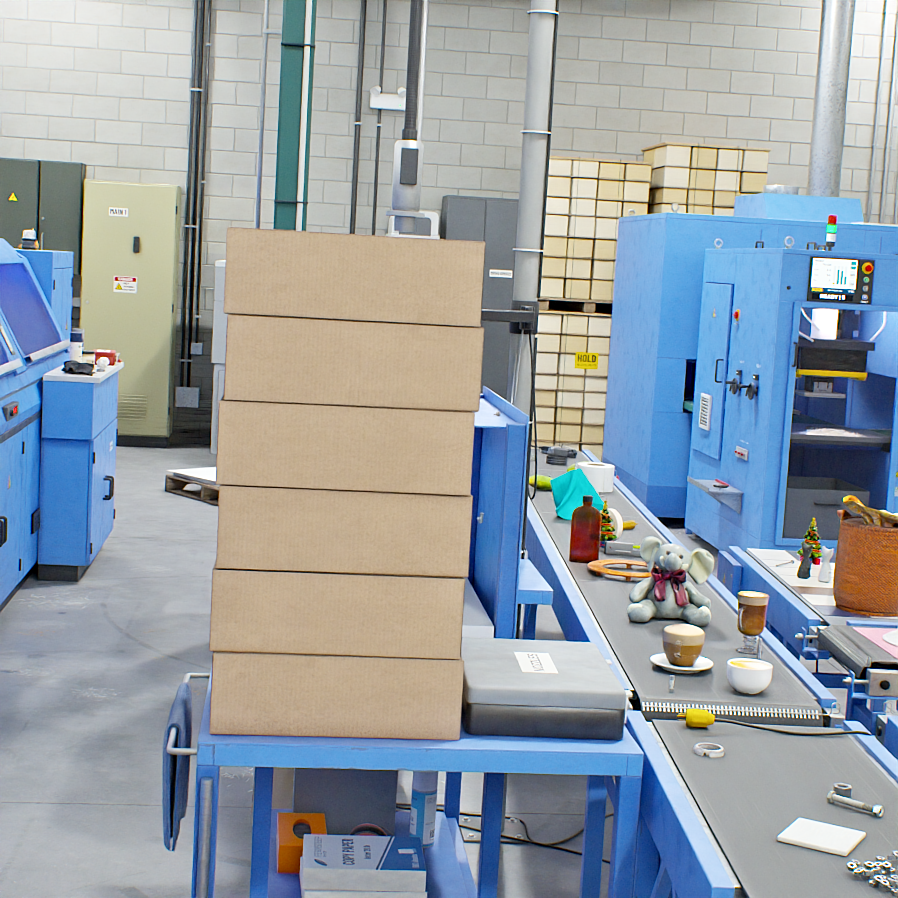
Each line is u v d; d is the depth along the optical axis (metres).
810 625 4.584
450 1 14.543
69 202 14.159
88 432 8.347
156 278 14.132
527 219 4.867
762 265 9.593
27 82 14.266
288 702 2.946
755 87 14.907
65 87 14.303
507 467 3.552
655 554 4.399
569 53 14.704
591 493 6.023
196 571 8.969
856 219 11.712
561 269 13.922
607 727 3.040
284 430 2.889
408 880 3.720
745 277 9.938
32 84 14.272
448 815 4.432
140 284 14.125
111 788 5.322
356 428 2.899
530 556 5.760
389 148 14.645
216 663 2.923
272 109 14.501
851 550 4.692
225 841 4.905
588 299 14.045
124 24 14.288
